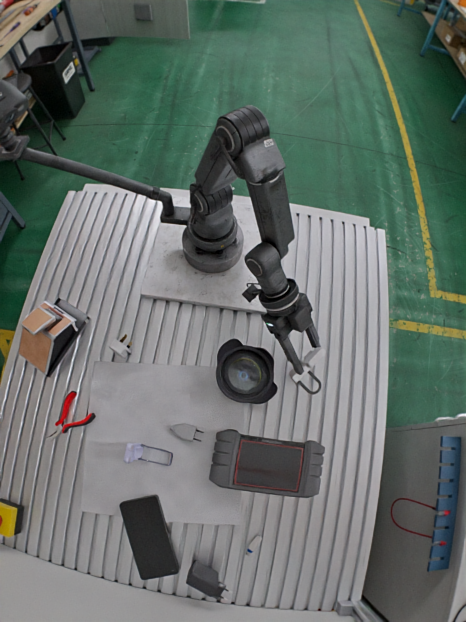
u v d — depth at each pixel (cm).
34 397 75.0
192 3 280.2
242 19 263.9
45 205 190.1
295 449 67.8
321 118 211.5
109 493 68.3
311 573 63.9
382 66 239.7
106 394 74.8
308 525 66.7
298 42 248.2
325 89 223.3
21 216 188.3
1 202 158.3
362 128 209.3
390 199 189.3
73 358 77.9
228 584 62.6
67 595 51.2
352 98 220.6
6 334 165.2
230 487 65.3
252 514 67.3
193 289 80.6
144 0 200.9
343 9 282.7
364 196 189.5
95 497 68.0
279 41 248.0
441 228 183.5
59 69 173.7
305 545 65.1
